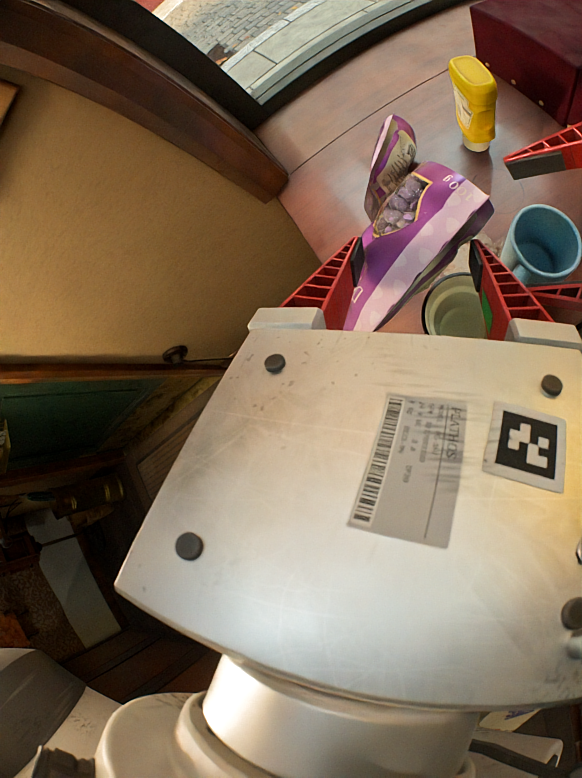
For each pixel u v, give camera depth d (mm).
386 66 368
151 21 218
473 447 57
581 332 512
